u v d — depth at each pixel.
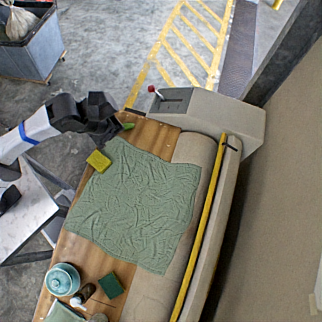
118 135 0.848
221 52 2.296
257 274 0.634
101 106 0.496
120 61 2.134
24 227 0.734
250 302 0.596
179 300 0.572
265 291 0.548
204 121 0.791
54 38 1.705
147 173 0.806
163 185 0.789
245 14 2.644
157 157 0.829
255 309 0.551
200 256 0.648
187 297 0.603
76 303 0.484
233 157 0.769
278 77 0.931
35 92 1.945
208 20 2.494
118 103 1.960
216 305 0.829
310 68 0.664
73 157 1.758
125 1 2.528
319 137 0.543
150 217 0.750
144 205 0.766
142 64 2.138
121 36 2.267
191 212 0.739
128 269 0.689
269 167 0.831
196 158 0.798
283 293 0.466
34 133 0.448
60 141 1.795
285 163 0.710
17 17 1.326
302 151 0.619
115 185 0.782
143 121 0.877
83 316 0.612
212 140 0.843
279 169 0.742
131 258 0.702
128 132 0.855
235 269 0.809
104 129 0.605
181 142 0.842
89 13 2.401
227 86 2.128
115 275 0.679
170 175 0.796
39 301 0.616
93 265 0.683
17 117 1.841
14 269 1.405
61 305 0.607
